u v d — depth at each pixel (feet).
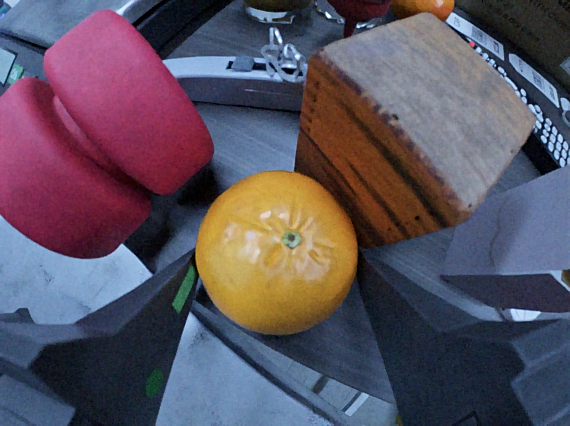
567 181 0.195
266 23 0.600
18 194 0.176
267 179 0.302
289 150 0.486
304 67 0.417
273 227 0.273
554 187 0.217
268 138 0.494
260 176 0.309
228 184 0.467
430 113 0.168
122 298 0.209
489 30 0.659
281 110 0.512
